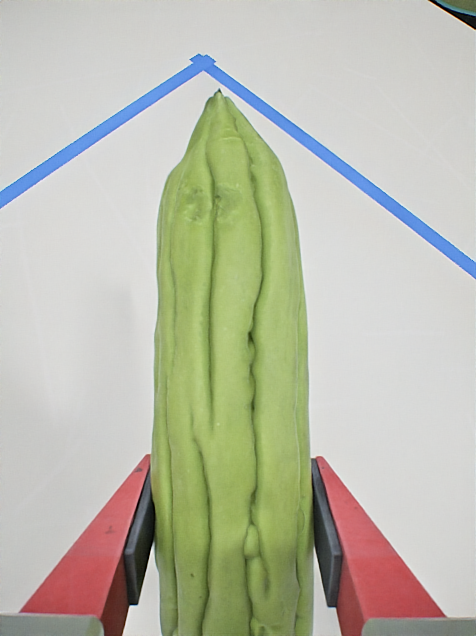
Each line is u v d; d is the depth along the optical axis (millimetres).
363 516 92
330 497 98
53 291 292
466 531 257
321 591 240
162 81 368
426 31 420
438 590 245
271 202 85
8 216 310
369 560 80
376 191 343
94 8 395
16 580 231
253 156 87
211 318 83
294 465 89
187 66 377
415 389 287
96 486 251
